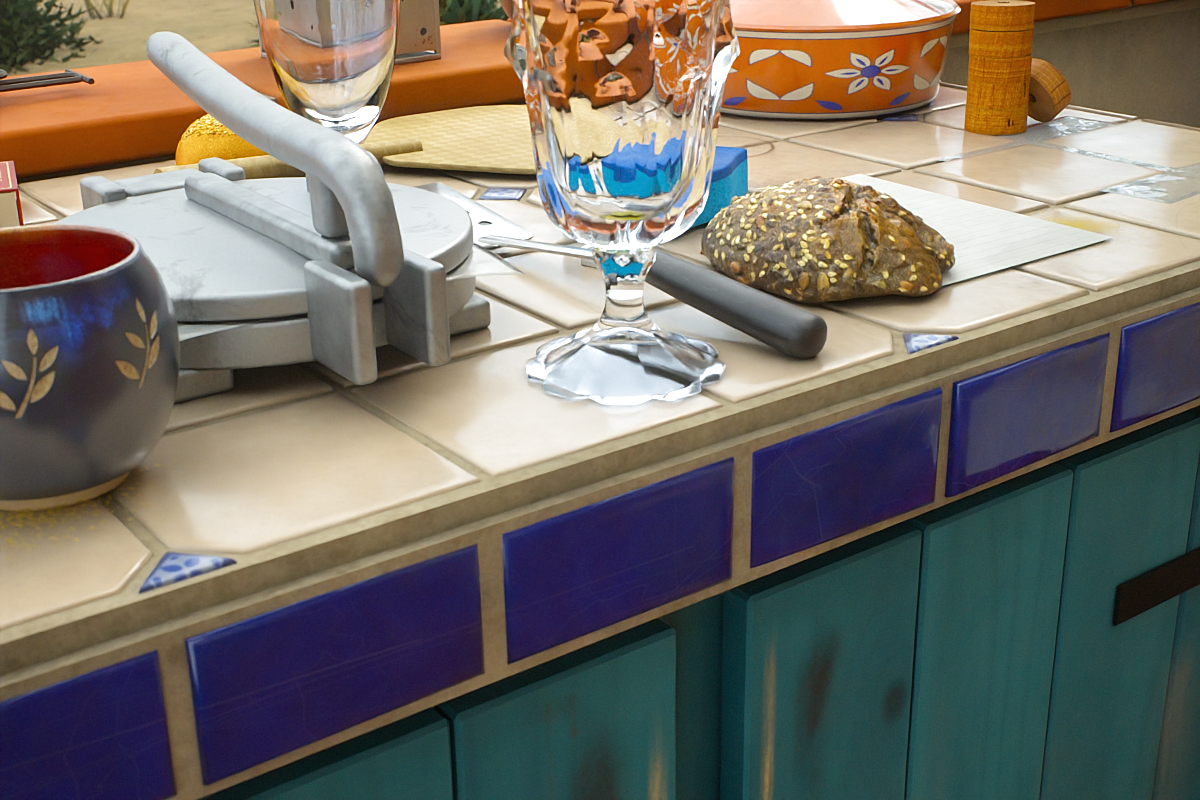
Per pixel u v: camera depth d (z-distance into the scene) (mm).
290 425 577
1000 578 745
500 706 576
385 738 553
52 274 553
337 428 574
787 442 597
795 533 614
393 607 506
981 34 994
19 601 456
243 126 635
